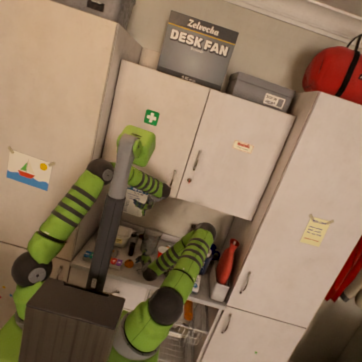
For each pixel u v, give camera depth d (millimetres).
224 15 1525
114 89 1310
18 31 1120
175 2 1515
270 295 1480
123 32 1195
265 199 1399
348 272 1875
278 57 1580
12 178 1327
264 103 1384
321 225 1334
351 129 1185
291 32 1537
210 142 1371
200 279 1578
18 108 1220
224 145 1373
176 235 1971
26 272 829
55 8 1088
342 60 1234
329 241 1361
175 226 1948
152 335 870
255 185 1433
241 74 1326
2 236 1436
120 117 1352
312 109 1171
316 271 1420
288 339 1572
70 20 1099
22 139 1264
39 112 1221
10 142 1272
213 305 1503
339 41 1540
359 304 1949
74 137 1251
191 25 1350
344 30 1509
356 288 1940
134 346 882
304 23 1516
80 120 1225
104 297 673
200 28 1351
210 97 1303
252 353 1618
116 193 672
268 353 1612
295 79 1613
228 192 1452
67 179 1318
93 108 1205
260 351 1610
